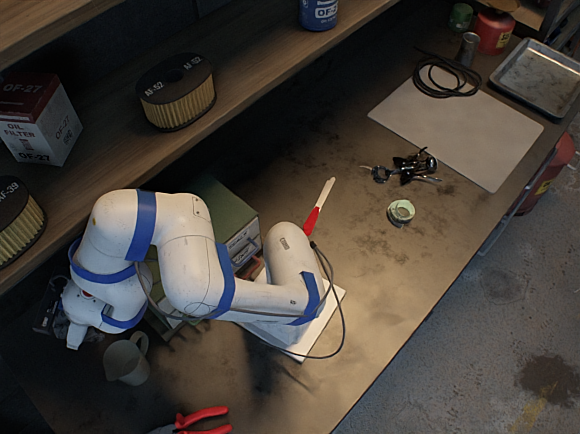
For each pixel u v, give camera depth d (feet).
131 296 2.183
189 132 2.401
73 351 3.083
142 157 2.312
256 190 3.825
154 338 3.140
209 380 2.982
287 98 4.277
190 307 1.883
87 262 2.039
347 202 3.751
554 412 5.463
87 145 2.364
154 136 2.390
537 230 6.959
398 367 5.853
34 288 3.171
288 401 2.906
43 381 2.964
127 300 2.186
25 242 2.008
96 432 2.791
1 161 2.317
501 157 3.988
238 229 2.939
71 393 2.924
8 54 1.397
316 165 3.965
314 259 2.447
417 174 3.834
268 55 2.744
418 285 3.342
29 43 1.432
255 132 4.183
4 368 3.498
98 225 1.868
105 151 2.338
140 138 2.384
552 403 5.526
